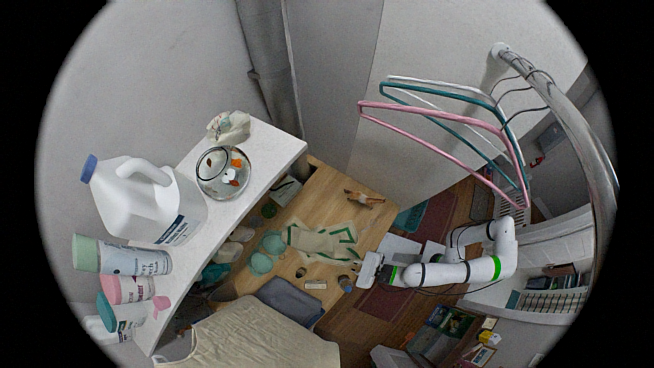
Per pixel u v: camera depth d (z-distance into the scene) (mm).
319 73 465
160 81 177
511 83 145
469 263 403
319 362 258
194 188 280
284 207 920
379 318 1238
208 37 194
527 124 170
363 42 296
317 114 671
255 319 361
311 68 461
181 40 149
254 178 321
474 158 369
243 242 821
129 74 100
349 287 559
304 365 219
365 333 1156
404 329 1137
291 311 611
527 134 1146
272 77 360
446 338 838
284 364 199
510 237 346
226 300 544
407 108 187
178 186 218
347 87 462
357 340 1112
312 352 302
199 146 363
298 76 524
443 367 376
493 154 307
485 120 263
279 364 192
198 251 248
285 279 739
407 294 1353
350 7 214
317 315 624
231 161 253
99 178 72
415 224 1514
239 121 346
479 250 1501
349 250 799
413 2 139
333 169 1029
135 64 99
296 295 629
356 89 451
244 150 353
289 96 452
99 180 72
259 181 318
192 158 346
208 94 309
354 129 623
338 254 794
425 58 249
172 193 202
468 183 1963
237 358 151
